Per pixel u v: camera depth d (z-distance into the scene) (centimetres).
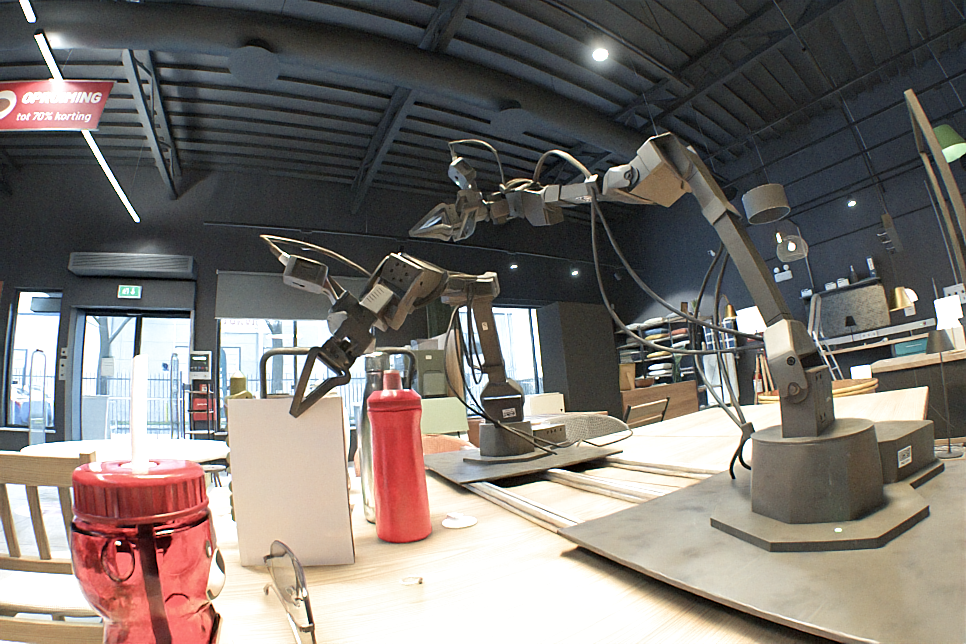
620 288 881.9
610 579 29.8
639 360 781.6
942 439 155.6
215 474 337.9
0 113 167.3
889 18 251.7
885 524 18.8
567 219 869.8
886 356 392.9
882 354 398.5
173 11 208.7
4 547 126.8
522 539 42.8
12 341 366.7
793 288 530.5
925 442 25.4
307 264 42.1
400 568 36.4
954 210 59.8
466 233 76.0
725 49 373.2
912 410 58.9
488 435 86.9
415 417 48.5
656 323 738.7
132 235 476.9
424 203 725.1
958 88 260.4
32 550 136.1
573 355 394.1
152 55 305.3
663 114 435.5
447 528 48.9
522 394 90.0
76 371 414.0
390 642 22.9
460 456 95.0
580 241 899.2
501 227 781.2
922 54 285.6
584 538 34.7
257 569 34.3
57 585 57.9
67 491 55.2
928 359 185.5
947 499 18.5
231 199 561.0
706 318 546.4
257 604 27.0
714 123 514.2
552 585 30.4
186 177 530.5
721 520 30.2
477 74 332.4
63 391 390.7
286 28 252.0
